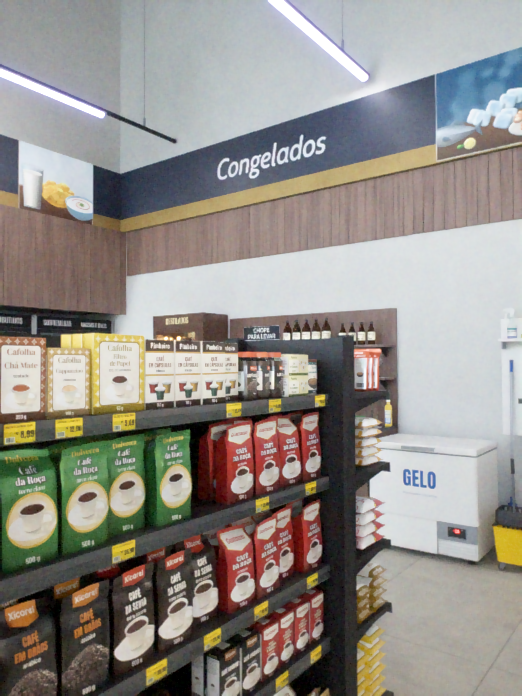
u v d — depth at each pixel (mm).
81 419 1233
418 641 3035
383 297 5328
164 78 7199
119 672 1330
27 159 6522
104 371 1306
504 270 4682
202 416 1543
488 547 4313
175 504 1485
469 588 3742
